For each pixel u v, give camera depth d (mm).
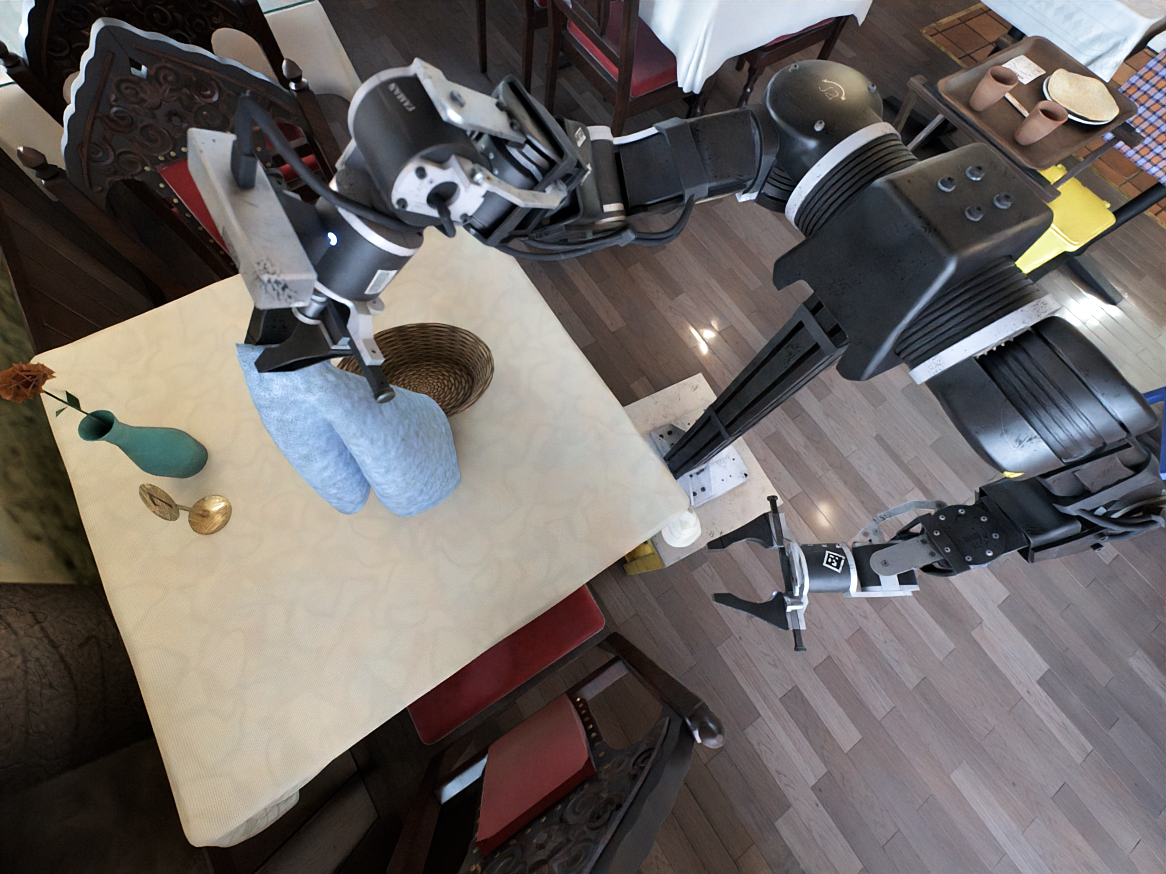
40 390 504
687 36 1339
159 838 618
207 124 772
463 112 231
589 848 419
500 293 858
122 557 657
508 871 452
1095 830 1284
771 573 1459
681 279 1825
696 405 1117
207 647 630
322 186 228
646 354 1697
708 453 840
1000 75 1128
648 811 432
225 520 682
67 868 511
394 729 1245
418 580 679
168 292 928
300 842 837
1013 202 344
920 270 346
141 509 684
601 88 1601
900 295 368
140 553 663
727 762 1275
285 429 395
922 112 2278
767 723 1315
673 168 420
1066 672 1422
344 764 1093
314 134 874
